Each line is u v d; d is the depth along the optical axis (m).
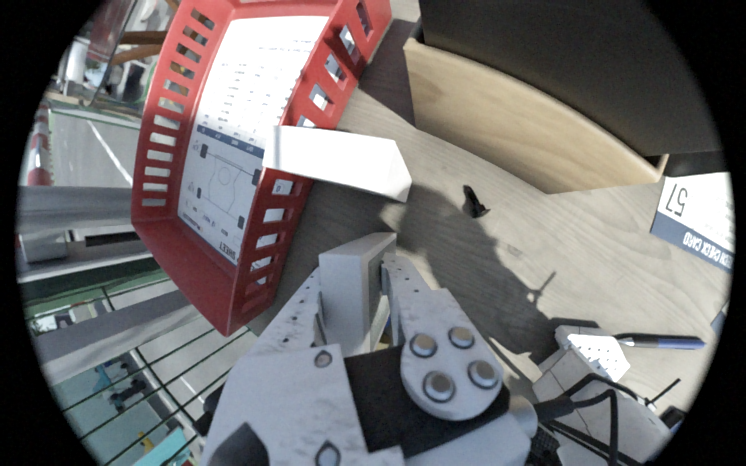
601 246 0.115
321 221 0.177
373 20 0.114
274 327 0.059
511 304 0.142
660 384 0.102
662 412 0.100
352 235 0.170
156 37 0.527
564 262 0.126
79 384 3.057
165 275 0.381
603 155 0.054
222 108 0.186
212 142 0.196
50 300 0.157
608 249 0.114
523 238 0.133
